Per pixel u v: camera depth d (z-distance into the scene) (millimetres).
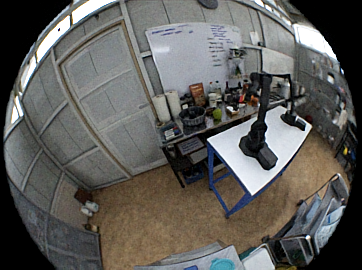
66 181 1159
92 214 1249
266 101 384
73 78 641
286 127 612
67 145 1026
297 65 1121
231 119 910
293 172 1035
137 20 521
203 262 302
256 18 544
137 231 1059
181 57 872
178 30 670
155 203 1356
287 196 857
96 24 362
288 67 1139
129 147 1454
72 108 781
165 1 411
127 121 1216
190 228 1018
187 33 708
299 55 869
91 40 467
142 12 464
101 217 1229
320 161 805
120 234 1018
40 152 677
